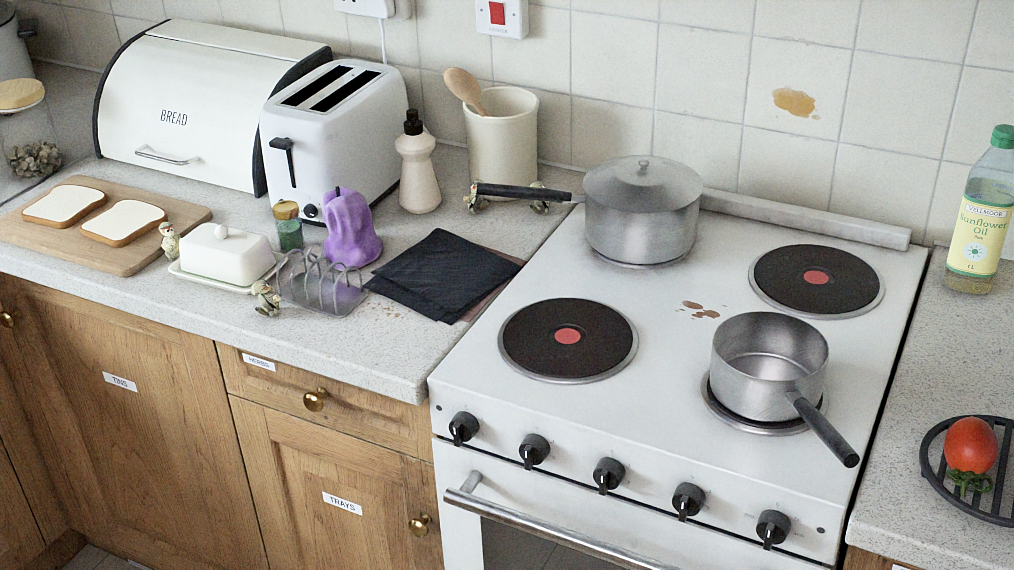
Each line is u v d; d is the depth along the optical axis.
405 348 1.448
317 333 1.484
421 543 1.644
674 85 1.683
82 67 2.319
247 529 1.873
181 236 1.697
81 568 2.317
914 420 1.293
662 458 1.265
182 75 1.864
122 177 1.891
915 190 1.591
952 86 1.484
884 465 1.232
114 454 1.955
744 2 1.558
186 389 1.731
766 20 1.557
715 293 1.523
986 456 1.151
